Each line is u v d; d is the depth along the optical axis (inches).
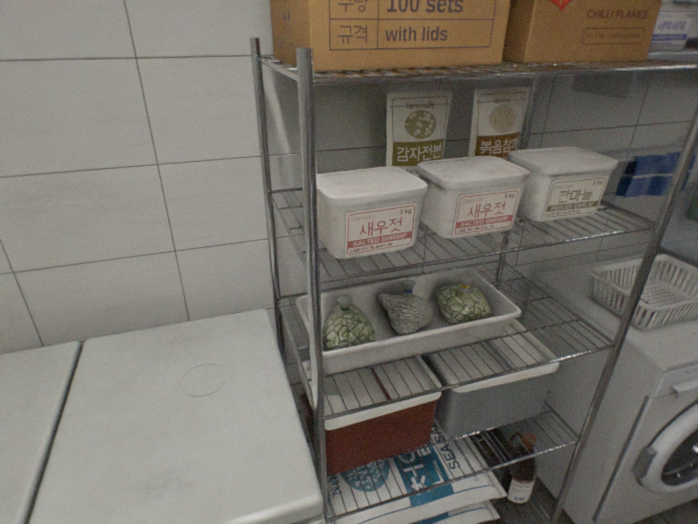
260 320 49.89
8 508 30.59
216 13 41.19
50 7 37.35
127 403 39.02
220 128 45.83
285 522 31.07
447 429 53.71
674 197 38.78
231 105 45.16
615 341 46.61
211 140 46.08
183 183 47.18
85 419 37.45
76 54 39.33
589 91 53.87
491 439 73.83
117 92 41.59
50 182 43.25
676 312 53.37
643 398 51.91
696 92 63.42
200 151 46.23
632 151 59.02
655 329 54.38
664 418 53.98
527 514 68.22
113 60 40.37
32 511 30.66
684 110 64.25
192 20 40.86
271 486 32.05
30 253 45.59
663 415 53.55
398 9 29.20
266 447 34.99
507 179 35.95
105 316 51.15
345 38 28.82
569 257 70.67
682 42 49.46
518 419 55.88
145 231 48.22
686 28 48.70
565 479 57.17
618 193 57.99
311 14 27.51
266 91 45.60
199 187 47.88
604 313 57.36
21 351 45.21
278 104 46.54
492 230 38.32
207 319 50.05
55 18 37.77
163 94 42.83
